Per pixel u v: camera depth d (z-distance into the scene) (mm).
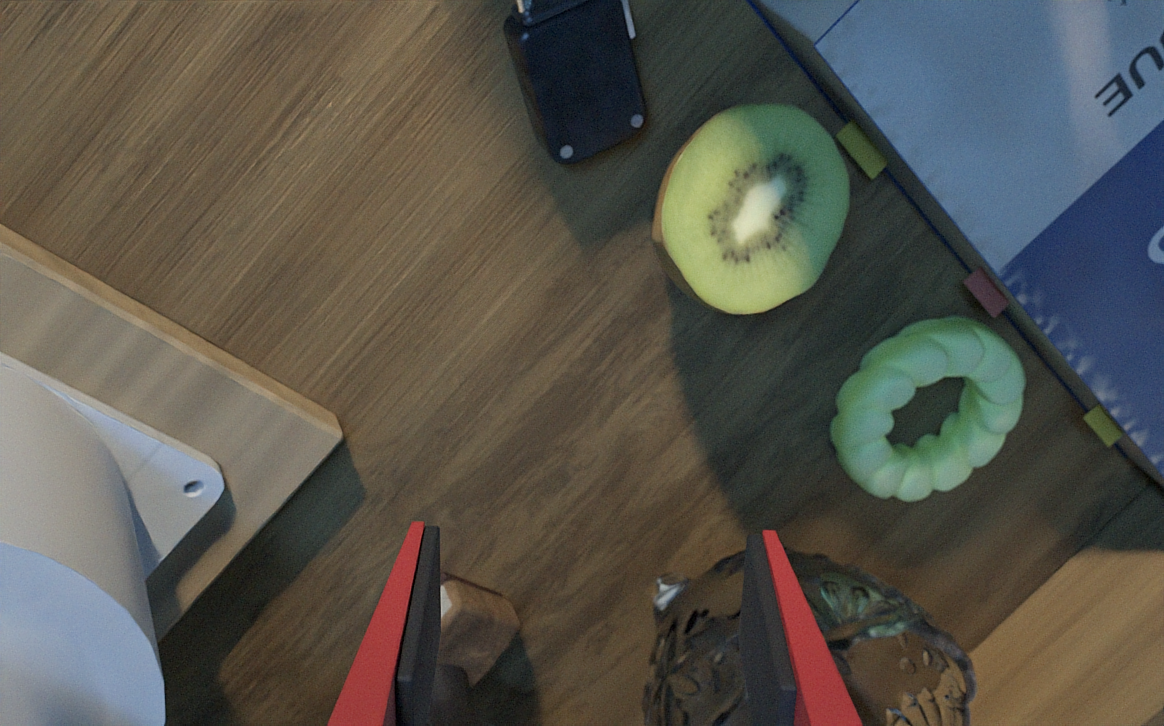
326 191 374
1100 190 419
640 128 381
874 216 448
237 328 386
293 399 395
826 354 473
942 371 470
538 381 434
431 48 363
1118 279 442
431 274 399
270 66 350
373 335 403
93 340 358
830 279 456
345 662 467
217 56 344
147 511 385
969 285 447
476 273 404
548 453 451
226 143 357
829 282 456
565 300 421
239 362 387
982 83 381
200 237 368
